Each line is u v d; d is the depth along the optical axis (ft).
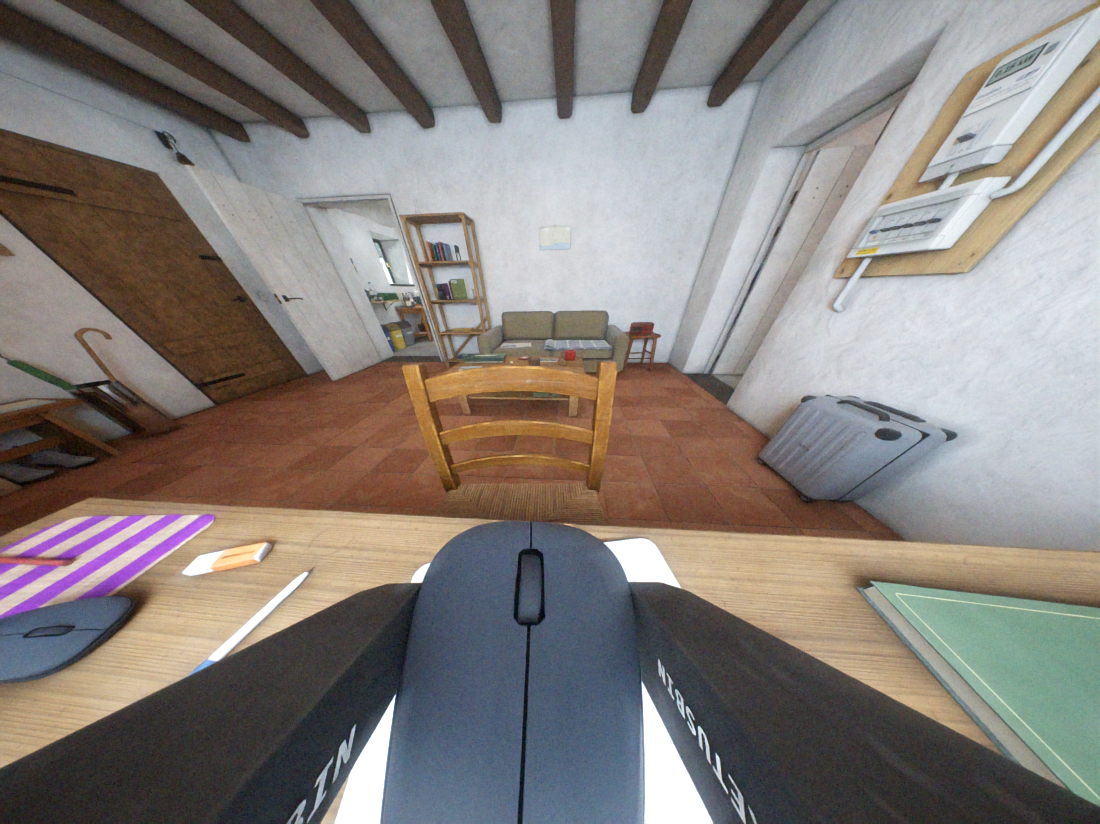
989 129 2.446
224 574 0.848
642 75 5.249
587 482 2.266
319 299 8.566
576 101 6.225
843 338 3.909
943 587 0.772
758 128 5.878
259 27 4.352
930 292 2.991
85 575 0.849
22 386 4.744
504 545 0.253
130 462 4.921
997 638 0.613
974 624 0.638
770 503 3.695
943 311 2.882
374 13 4.250
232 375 7.671
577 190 7.296
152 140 6.110
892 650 0.642
